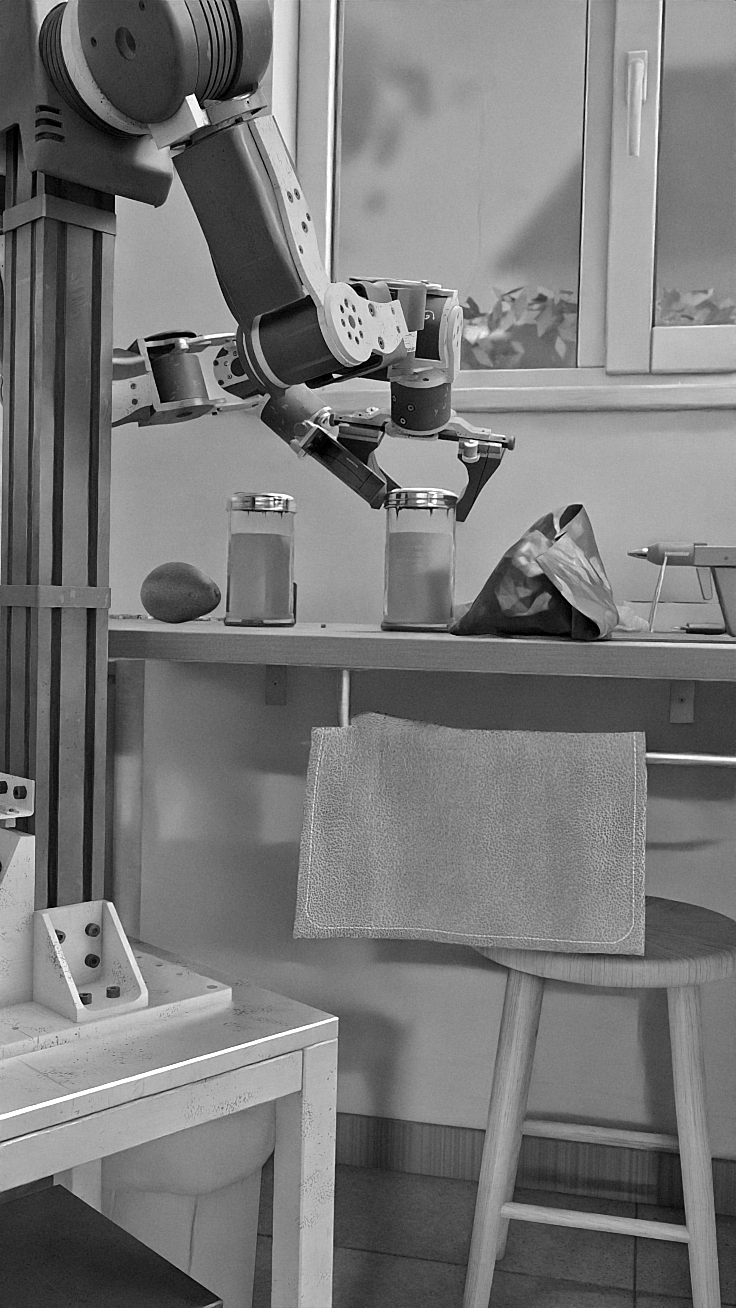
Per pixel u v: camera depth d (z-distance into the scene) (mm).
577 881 990
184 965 1041
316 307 854
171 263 1730
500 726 1643
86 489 922
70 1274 959
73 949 925
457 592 1651
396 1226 1535
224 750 1735
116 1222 1211
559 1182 1633
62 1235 1017
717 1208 1586
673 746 1592
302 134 1798
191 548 1736
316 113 1792
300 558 1700
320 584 1695
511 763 1003
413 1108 1688
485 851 1009
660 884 1601
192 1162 1182
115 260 1749
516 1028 1232
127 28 780
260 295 851
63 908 918
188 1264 1215
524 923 1005
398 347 946
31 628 907
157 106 799
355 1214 1563
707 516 1573
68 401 908
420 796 1030
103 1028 872
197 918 1752
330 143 1802
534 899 1003
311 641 1020
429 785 1024
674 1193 1598
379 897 1030
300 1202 903
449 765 1015
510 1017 1235
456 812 1014
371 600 1679
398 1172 1682
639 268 1673
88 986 928
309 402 1210
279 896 1723
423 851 1032
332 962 1708
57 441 913
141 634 1055
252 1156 1227
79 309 911
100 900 945
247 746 1727
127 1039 862
